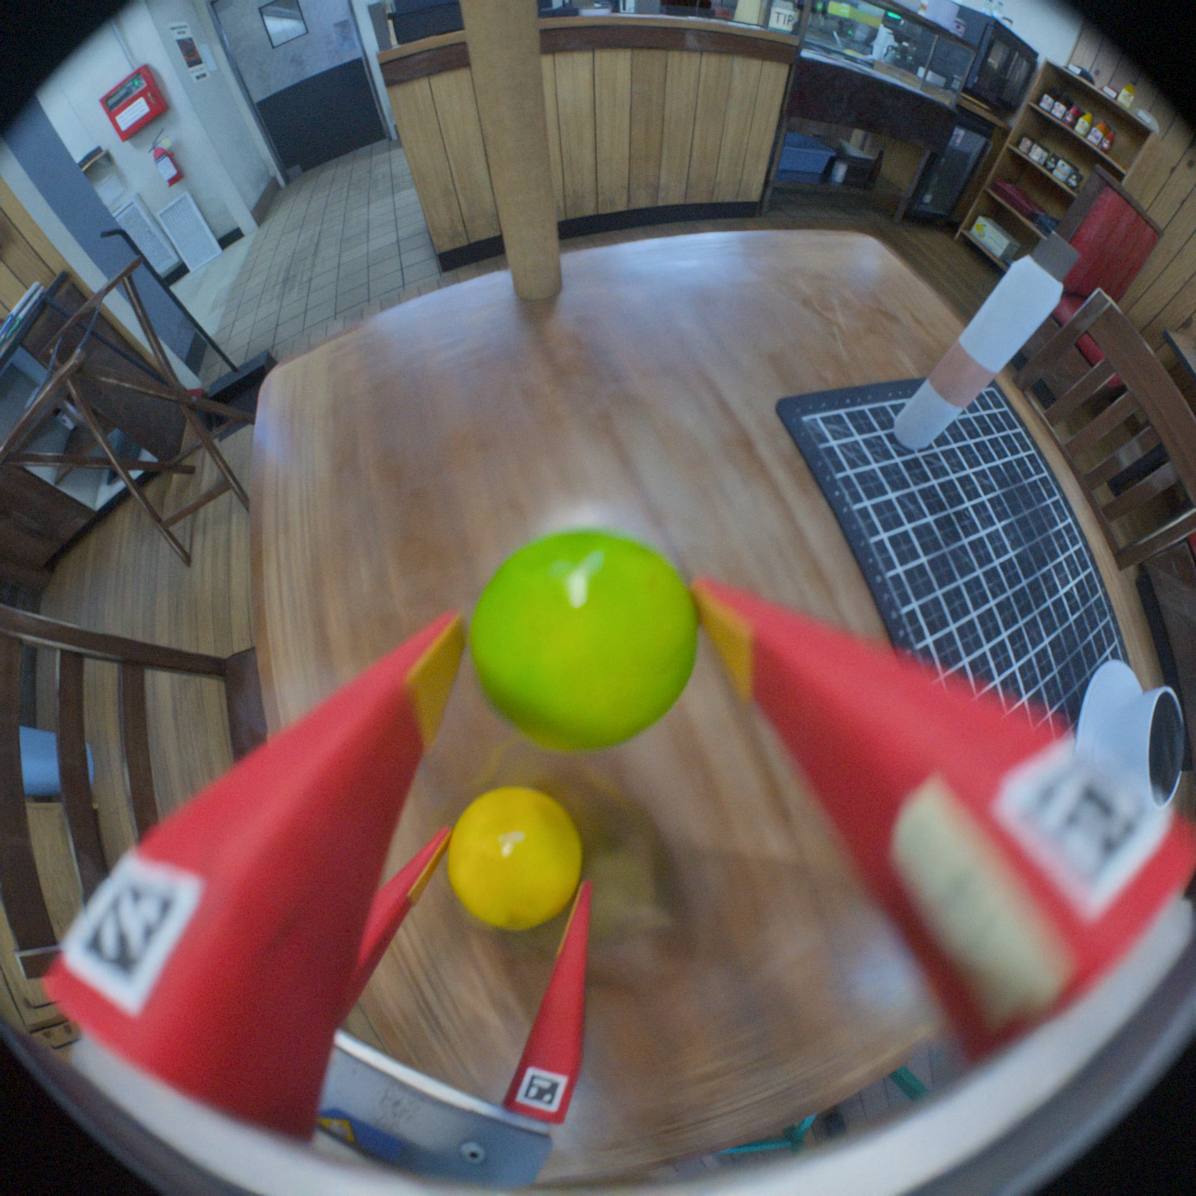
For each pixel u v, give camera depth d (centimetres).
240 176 157.2
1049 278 11.3
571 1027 10.4
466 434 29.0
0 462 35.5
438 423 29.4
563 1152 13.3
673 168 127.4
